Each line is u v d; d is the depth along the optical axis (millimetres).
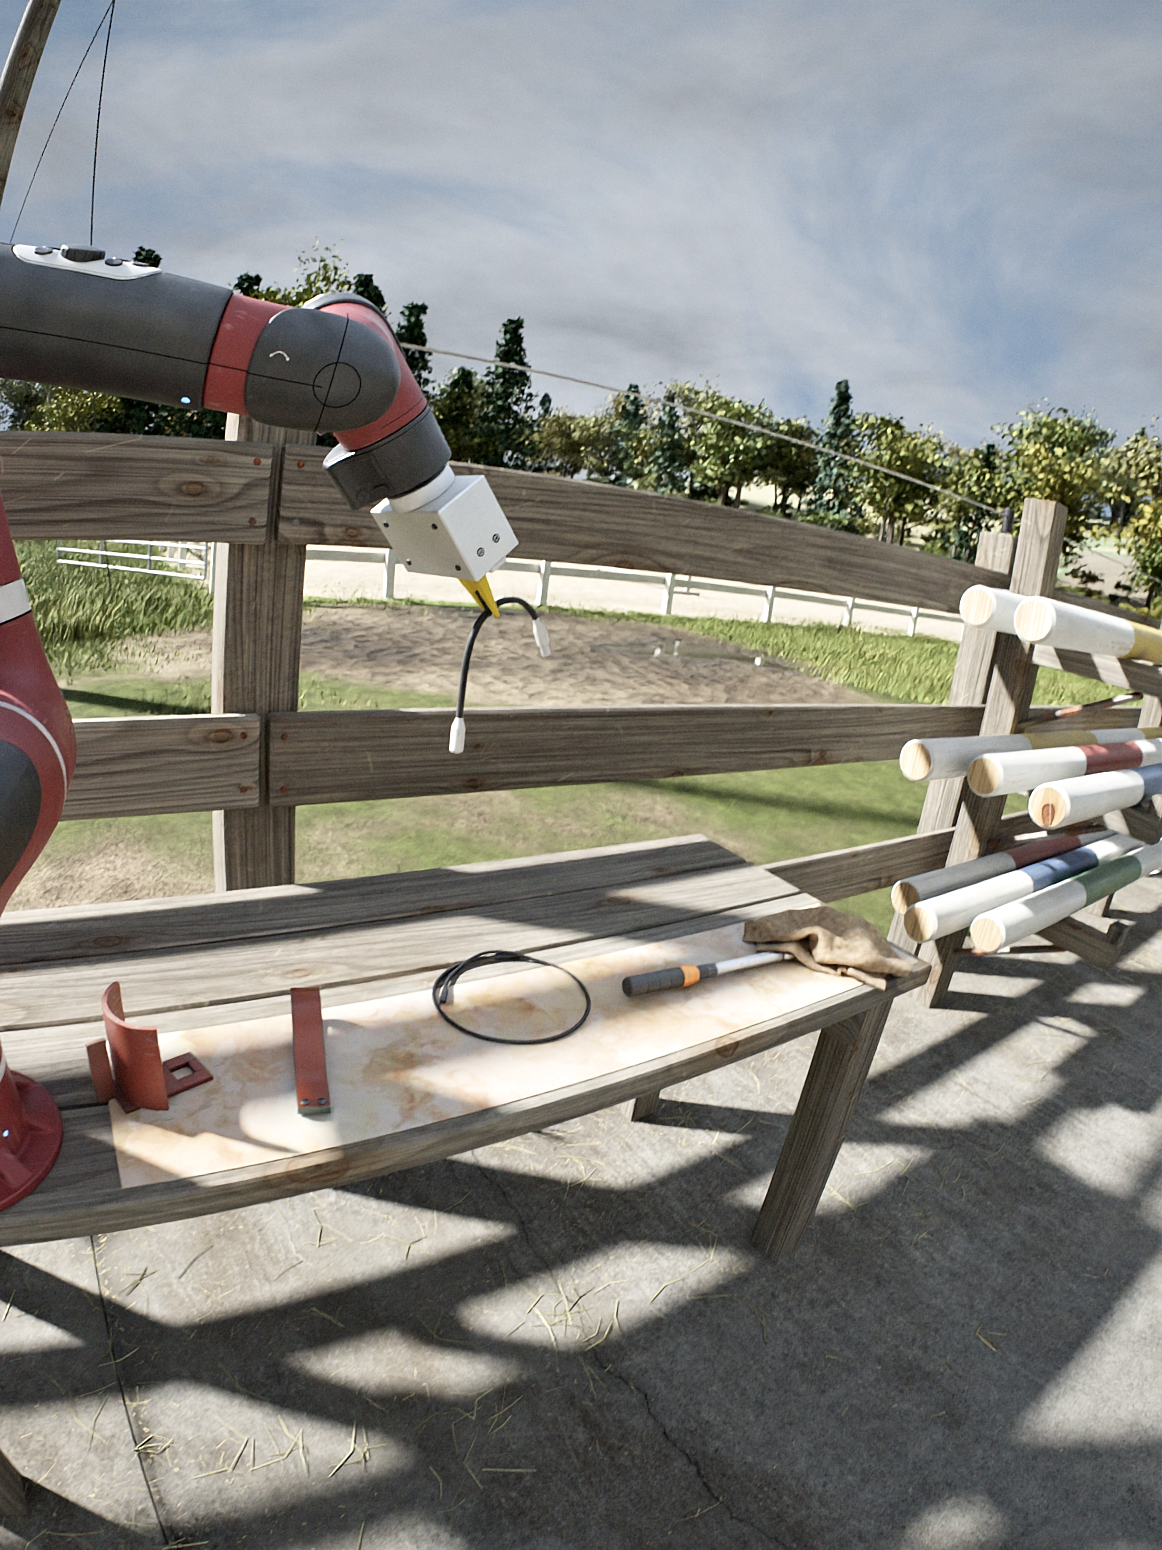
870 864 2029
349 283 34062
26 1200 516
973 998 2247
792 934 1109
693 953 1105
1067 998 2270
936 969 2153
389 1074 776
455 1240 1255
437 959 1010
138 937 937
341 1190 1323
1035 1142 1599
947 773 1629
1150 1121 1655
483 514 691
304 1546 677
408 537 727
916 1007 2178
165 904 1028
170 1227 1151
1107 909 2959
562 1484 831
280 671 1109
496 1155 1478
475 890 1217
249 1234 1181
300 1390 915
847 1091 1163
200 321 430
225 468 956
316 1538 693
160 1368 887
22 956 840
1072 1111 1710
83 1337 893
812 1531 757
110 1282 1007
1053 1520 704
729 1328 1121
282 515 1018
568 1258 1247
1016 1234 1320
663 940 1136
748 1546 739
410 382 626
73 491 859
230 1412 850
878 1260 1271
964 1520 740
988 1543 692
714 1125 1633
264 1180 613
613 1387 1000
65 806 969
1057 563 1848
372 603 9724
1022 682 1902
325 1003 879
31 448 813
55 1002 774
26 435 804
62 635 5587
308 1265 1145
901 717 1907
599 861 1386
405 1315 1085
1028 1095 1778
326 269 33448
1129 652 1599
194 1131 644
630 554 1336
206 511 961
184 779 1052
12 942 862
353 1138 678
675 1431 928
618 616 11688
